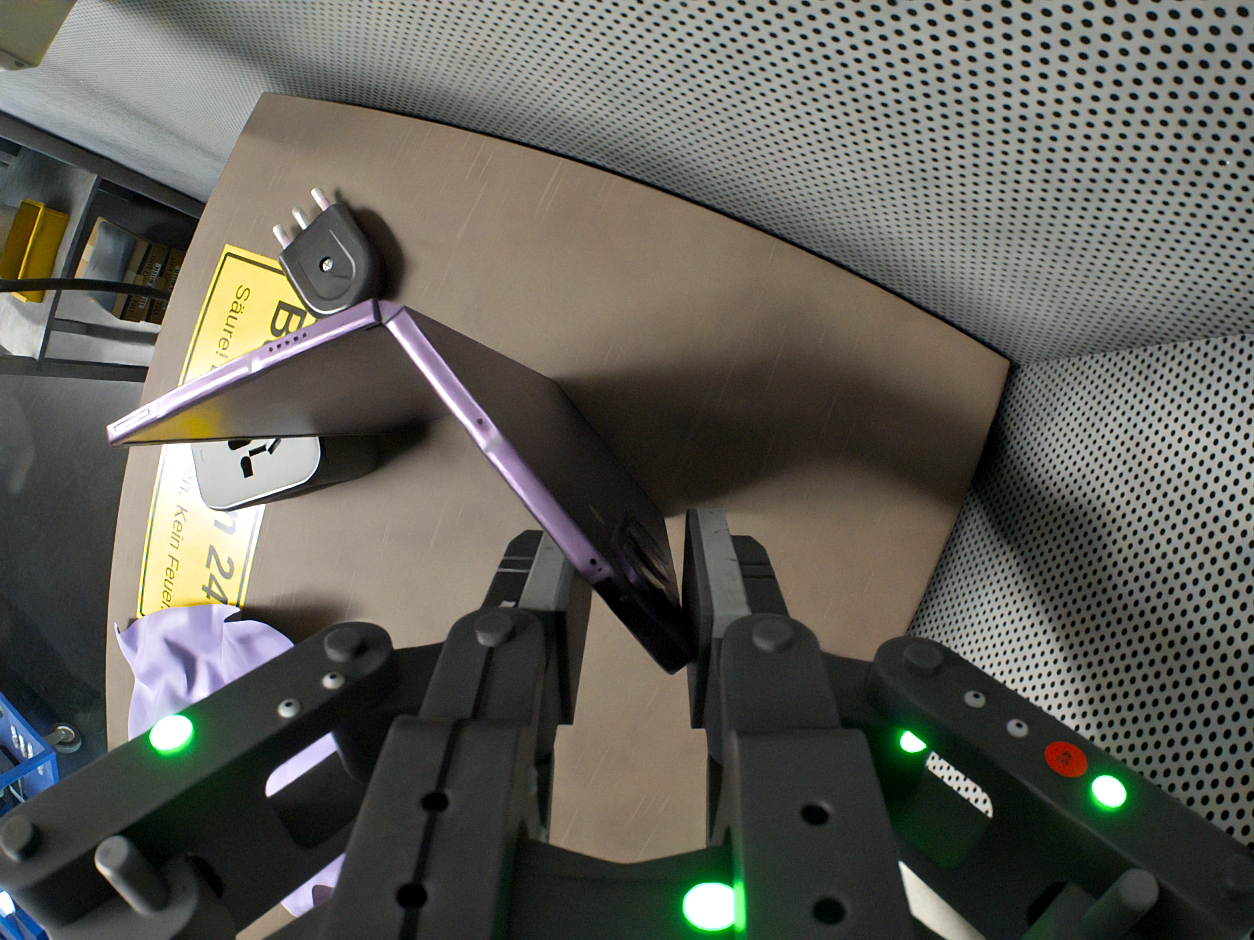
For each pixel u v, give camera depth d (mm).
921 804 64
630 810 257
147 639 235
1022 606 199
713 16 122
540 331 240
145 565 255
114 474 1101
